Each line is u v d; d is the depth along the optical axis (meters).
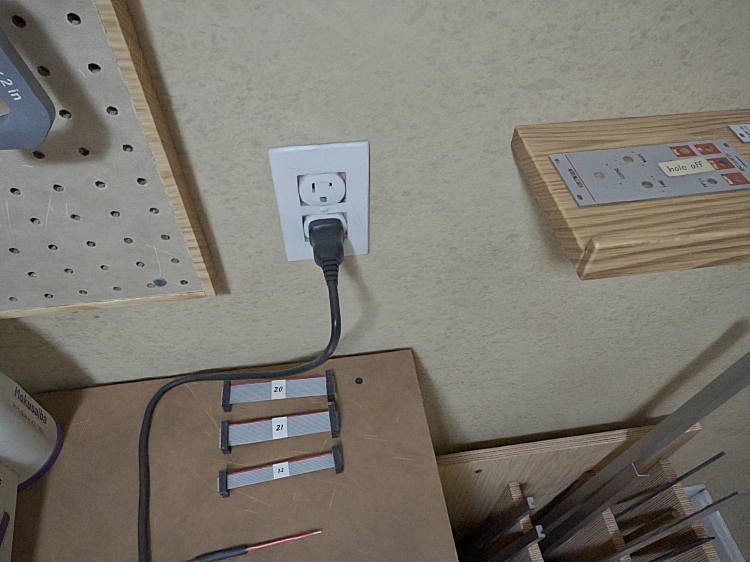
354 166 0.373
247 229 0.411
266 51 0.306
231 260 0.435
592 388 0.740
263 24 0.294
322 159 0.364
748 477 1.122
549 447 0.777
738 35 0.344
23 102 0.245
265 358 0.556
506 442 0.853
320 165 0.368
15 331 0.463
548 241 0.477
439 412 0.726
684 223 0.309
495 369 0.653
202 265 0.398
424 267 0.479
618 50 0.340
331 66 0.319
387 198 0.408
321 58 0.314
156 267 0.395
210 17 0.287
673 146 0.355
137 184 0.335
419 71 0.330
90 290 0.403
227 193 0.381
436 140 0.373
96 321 0.469
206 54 0.302
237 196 0.385
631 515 0.993
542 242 0.477
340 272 0.467
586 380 0.717
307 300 0.491
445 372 0.639
